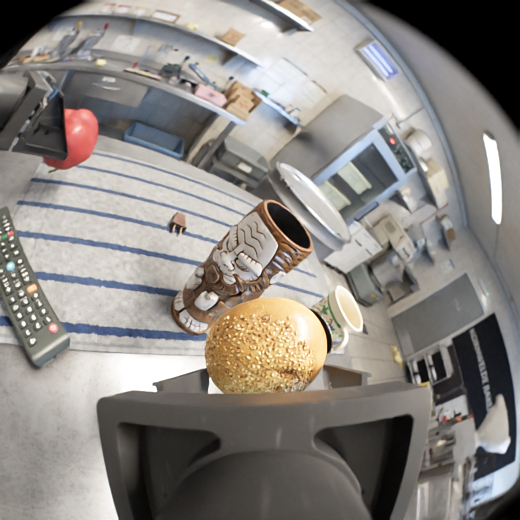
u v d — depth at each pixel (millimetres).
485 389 2284
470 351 2735
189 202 446
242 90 1131
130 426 72
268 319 128
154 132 1595
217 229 456
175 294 333
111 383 236
